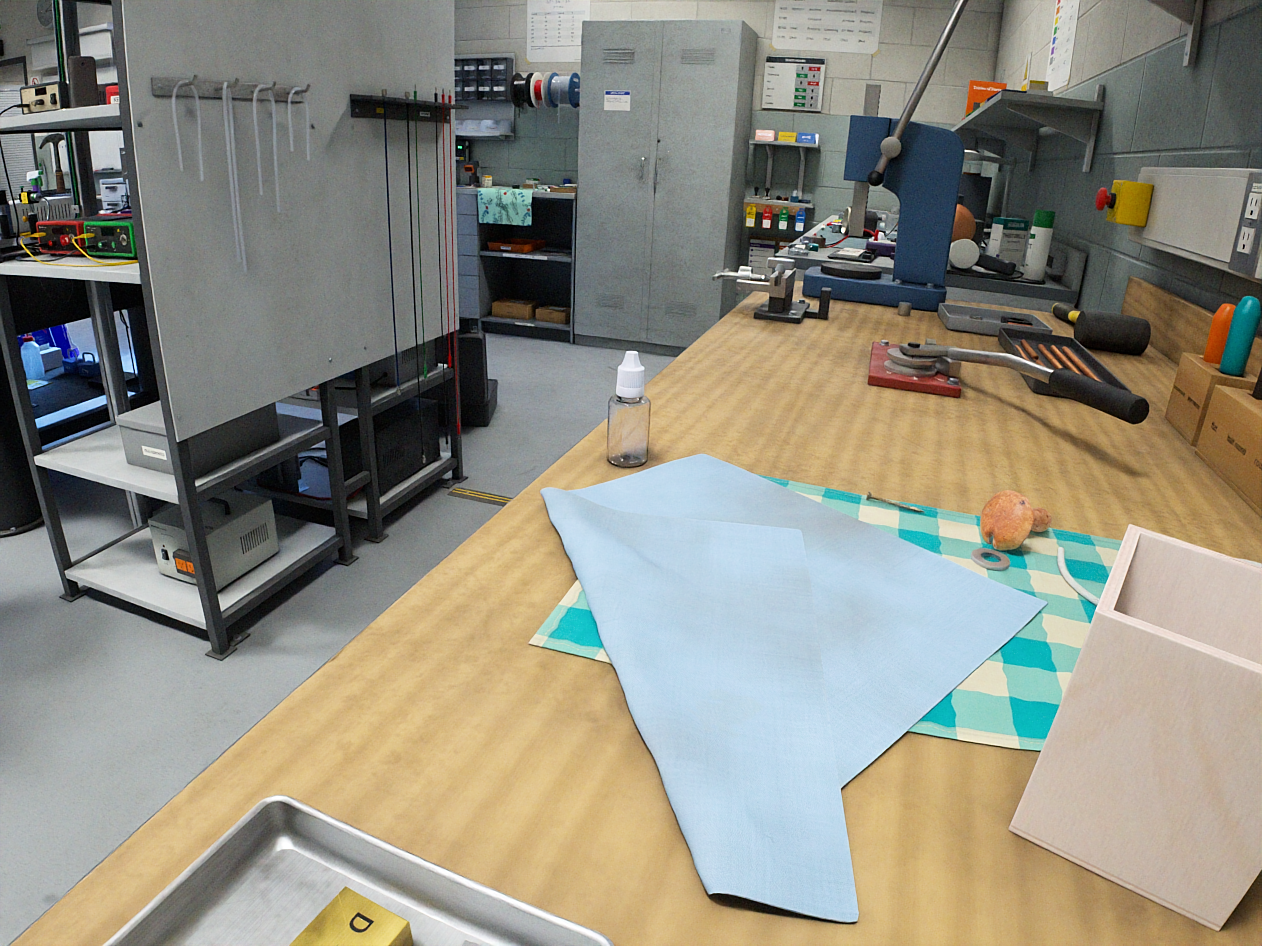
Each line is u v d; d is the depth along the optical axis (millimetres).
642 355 4458
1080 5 1902
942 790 282
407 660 347
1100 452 651
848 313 1199
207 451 1661
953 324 1115
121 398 2006
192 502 1565
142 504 2127
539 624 379
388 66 1904
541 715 317
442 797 273
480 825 262
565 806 272
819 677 342
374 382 2277
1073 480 585
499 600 398
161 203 1350
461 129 4671
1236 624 254
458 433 2563
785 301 1119
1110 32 1587
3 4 5802
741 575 424
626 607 372
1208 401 662
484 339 2998
